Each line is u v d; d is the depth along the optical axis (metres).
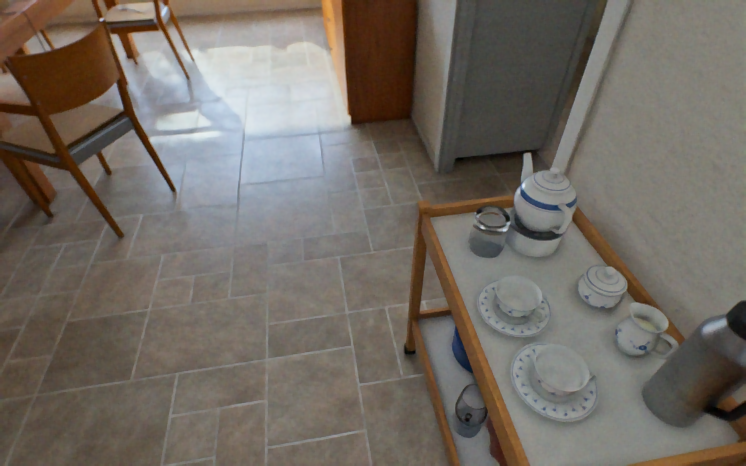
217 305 1.795
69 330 1.713
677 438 0.708
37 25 2.400
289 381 1.544
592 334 0.854
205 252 2.021
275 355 1.621
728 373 0.598
